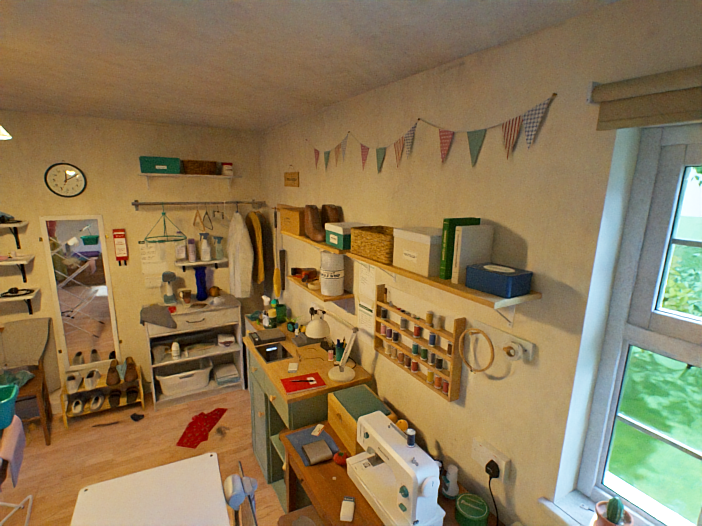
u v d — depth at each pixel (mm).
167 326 3087
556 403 1171
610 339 1129
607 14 947
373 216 1964
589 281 1049
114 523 1194
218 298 3399
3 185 2719
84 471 2551
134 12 1043
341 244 1852
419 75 1560
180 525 1192
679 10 826
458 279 1253
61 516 2210
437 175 1526
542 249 1161
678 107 836
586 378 1148
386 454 1365
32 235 2859
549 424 1199
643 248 1049
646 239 1041
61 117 2801
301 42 1243
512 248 1254
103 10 1034
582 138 1028
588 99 953
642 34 888
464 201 1415
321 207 2496
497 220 1295
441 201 1521
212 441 2868
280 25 1110
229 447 2807
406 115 1656
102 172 2993
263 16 1052
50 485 2430
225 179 3463
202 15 1053
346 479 1565
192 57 1419
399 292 1820
